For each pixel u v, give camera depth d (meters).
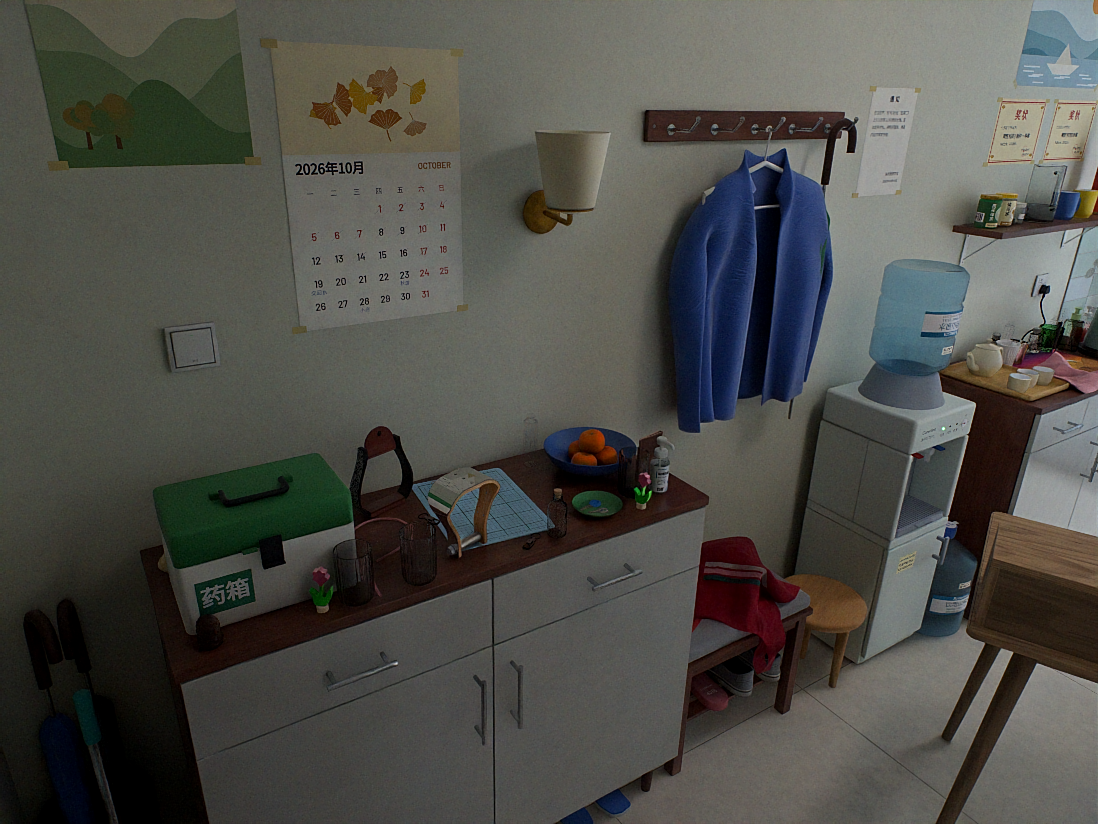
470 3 1.488
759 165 1.943
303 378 1.560
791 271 2.101
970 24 2.306
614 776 1.887
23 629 1.432
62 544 1.418
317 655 1.297
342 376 1.604
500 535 1.545
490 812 1.679
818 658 2.599
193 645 1.228
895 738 2.278
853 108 2.156
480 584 1.441
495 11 1.519
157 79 1.256
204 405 1.472
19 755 1.507
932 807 2.058
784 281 2.113
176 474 1.487
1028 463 2.525
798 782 2.125
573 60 1.645
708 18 1.795
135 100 1.249
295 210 1.441
